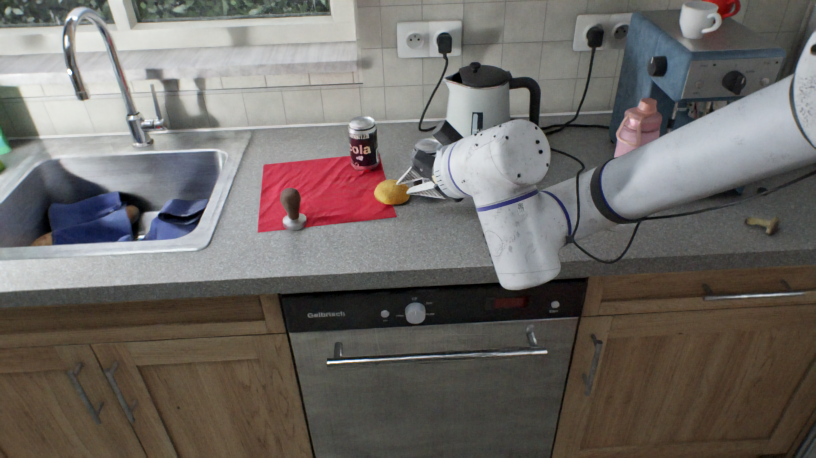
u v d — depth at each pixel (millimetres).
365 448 1412
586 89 1474
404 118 1537
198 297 1111
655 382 1354
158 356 1201
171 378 1255
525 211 863
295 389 1286
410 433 1386
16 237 1301
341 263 1066
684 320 1224
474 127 1223
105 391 1256
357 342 1191
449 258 1071
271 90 1471
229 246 1116
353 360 1143
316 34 1521
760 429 1492
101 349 1180
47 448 1376
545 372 1280
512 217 862
